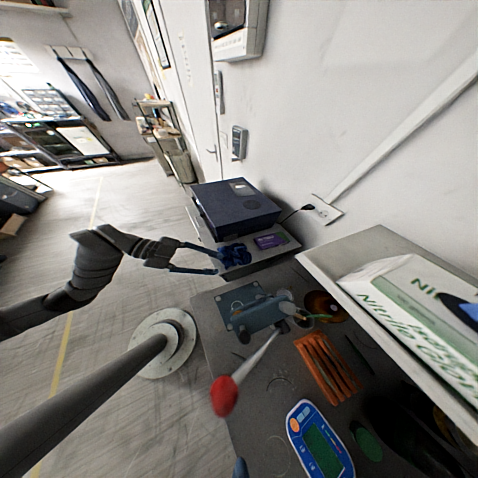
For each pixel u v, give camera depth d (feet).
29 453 0.944
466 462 0.892
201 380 2.825
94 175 8.708
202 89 2.508
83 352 3.086
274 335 0.651
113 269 1.000
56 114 6.937
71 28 5.519
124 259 4.691
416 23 0.566
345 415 1.011
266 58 1.189
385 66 0.679
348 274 0.718
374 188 0.940
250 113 1.678
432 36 0.550
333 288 0.671
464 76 0.512
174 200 7.029
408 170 0.768
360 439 0.889
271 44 1.101
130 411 2.548
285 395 1.072
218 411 0.366
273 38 1.068
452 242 0.747
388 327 0.541
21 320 0.876
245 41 1.108
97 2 5.256
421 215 0.803
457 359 0.393
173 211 6.440
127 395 2.677
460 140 0.597
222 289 1.609
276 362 1.197
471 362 0.369
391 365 1.195
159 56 3.800
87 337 3.266
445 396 0.431
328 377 1.080
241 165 2.514
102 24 5.658
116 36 5.990
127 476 2.131
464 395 0.427
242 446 0.919
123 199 7.022
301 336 1.322
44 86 6.483
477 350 0.380
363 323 0.601
